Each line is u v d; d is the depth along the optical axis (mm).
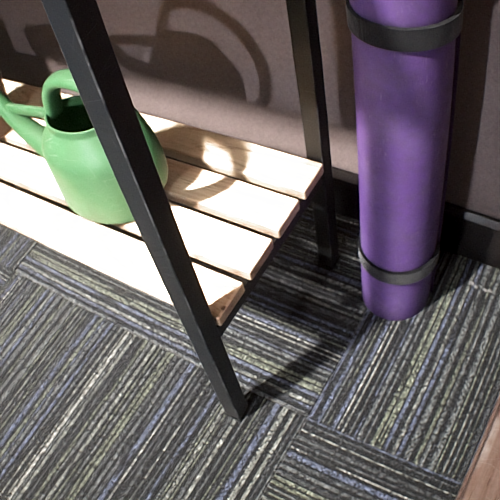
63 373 945
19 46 1202
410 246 770
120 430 870
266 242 732
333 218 912
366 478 772
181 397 890
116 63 409
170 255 554
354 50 592
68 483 826
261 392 876
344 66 817
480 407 804
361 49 573
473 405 808
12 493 825
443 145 657
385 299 875
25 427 892
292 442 823
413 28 519
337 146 949
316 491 772
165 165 709
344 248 1012
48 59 1184
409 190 689
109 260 753
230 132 1065
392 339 895
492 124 753
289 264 1009
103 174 715
